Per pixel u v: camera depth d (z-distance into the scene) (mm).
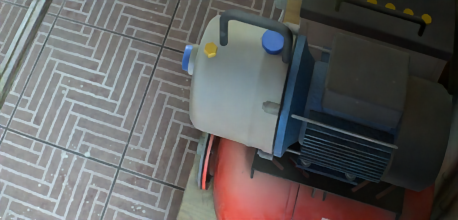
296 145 1021
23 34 1435
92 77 1630
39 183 1486
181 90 1616
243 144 1041
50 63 1648
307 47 931
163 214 1458
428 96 875
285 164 1005
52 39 1685
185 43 1685
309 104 895
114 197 1475
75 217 1449
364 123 879
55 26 1705
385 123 851
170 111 1587
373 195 982
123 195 1478
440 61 1189
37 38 1686
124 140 1546
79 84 1619
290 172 999
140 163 1518
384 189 987
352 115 862
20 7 1735
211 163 1148
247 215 1053
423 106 866
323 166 996
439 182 1227
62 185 1486
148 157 1526
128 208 1463
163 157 1527
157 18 1722
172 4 1746
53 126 1560
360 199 979
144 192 1483
